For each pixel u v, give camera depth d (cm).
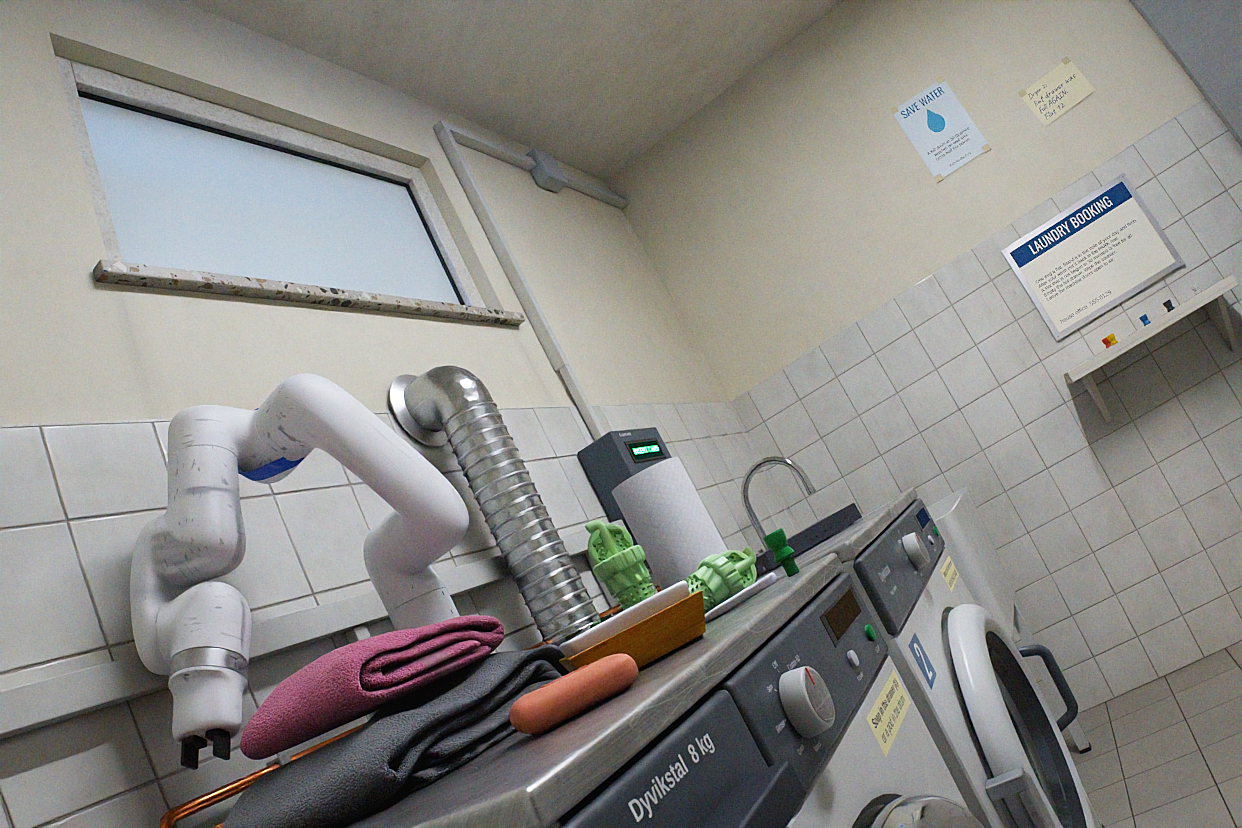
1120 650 234.1
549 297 218.5
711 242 296.3
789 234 282.6
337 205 171.8
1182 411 224.5
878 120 265.9
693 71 270.3
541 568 130.6
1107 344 228.6
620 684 53.9
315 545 111.4
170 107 138.0
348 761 53.8
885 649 82.6
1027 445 247.1
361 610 107.4
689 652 59.7
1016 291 247.0
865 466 272.3
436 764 56.7
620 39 235.6
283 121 164.7
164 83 138.3
